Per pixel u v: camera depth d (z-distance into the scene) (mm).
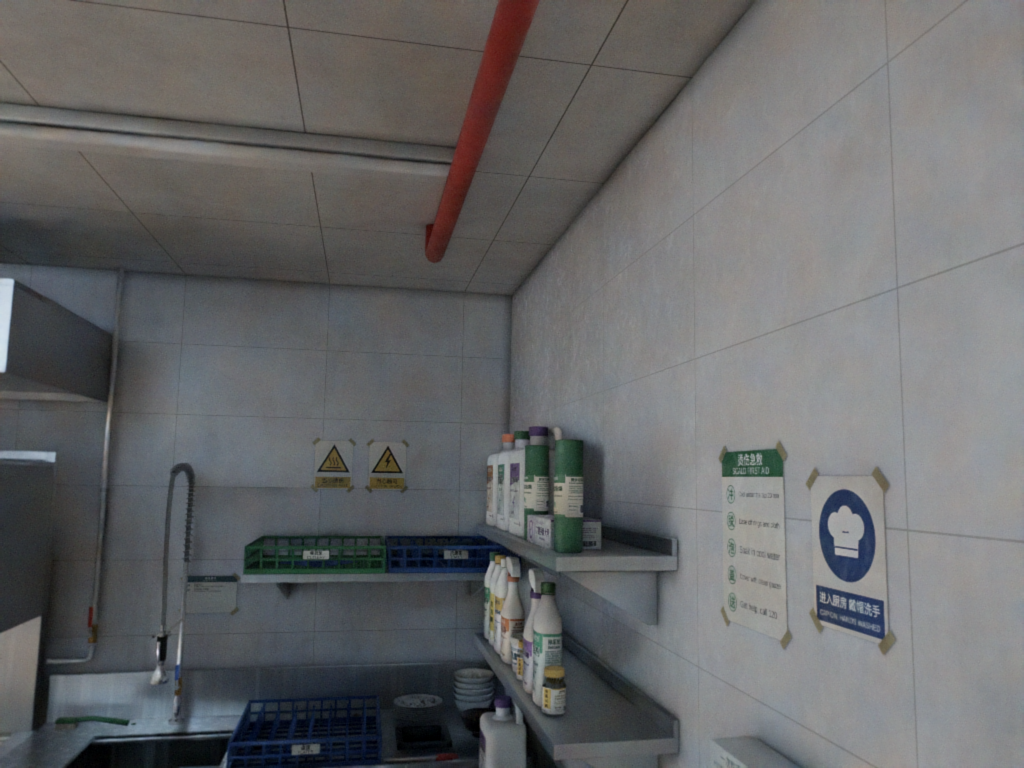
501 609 2263
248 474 3251
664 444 1686
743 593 1313
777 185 1258
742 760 1144
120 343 3209
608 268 2130
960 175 867
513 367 3441
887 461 969
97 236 2774
